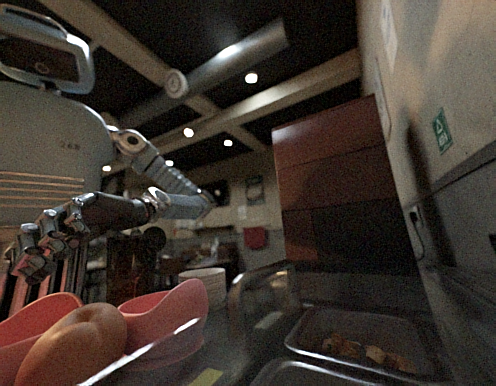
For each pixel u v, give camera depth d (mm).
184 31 1903
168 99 2341
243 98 2828
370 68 1541
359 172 762
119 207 385
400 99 854
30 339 232
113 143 668
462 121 432
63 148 569
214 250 2862
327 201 802
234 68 1964
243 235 4351
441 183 576
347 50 2242
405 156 955
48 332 216
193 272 499
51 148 555
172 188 760
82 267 552
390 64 916
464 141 439
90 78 653
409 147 855
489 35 333
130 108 2661
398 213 690
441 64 477
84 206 318
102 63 2178
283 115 3302
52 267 257
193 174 5347
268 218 4127
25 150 527
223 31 1926
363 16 1501
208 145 4125
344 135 807
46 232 264
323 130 850
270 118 3355
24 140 529
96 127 625
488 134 366
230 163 4801
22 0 1687
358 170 765
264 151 4395
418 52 593
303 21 1904
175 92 2162
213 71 2023
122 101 2729
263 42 1772
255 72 2408
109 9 1724
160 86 2401
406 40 676
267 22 1882
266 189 4242
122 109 2882
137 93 2604
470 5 367
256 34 1786
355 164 773
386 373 215
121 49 1949
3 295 461
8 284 480
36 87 2464
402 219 683
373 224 719
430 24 505
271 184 4202
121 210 396
